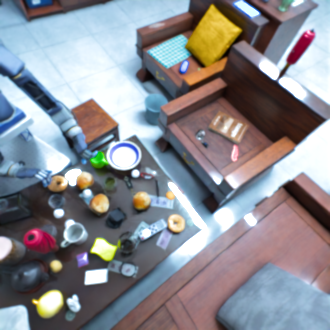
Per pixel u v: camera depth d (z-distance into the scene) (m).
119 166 1.278
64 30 2.776
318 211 1.440
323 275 1.318
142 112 2.290
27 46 2.579
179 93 1.970
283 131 1.628
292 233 1.416
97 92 2.362
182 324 1.144
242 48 1.632
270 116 1.655
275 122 1.645
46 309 0.915
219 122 1.762
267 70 1.538
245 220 1.426
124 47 2.746
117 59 2.634
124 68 2.575
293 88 1.472
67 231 1.061
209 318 1.166
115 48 2.721
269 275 1.156
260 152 1.692
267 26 1.906
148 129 2.192
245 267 1.295
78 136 0.984
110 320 1.447
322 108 1.404
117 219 1.120
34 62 2.474
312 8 1.913
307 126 1.475
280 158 1.655
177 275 1.241
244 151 1.685
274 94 1.550
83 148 0.974
